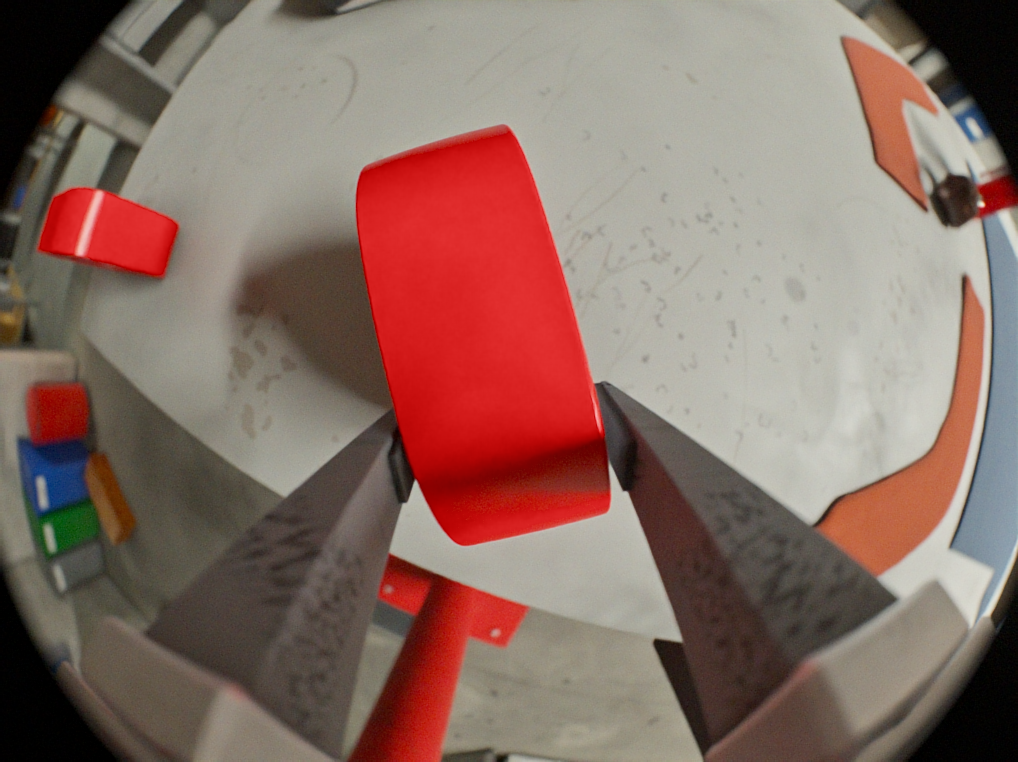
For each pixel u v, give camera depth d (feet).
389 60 0.584
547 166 0.582
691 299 0.581
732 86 0.560
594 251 0.584
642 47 0.565
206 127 0.603
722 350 0.582
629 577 0.598
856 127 0.544
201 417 0.619
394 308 0.234
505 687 3.183
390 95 0.587
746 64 0.554
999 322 0.506
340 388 0.605
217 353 0.613
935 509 0.549
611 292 0.586
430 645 1.790
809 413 0.578
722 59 0.557
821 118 0.550
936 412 0.558
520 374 0.233
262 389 0.611
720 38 0.553
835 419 0.575
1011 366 0.504
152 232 0.482
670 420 0.588
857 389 0.571
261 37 0.590
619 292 0.585
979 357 0.525
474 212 0.231
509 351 0.233
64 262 3.329
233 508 3.228
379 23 0.581
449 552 0.607
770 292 0.575
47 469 2.199
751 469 0.585
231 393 0.614
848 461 0.576
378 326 0.235
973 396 0.531
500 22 0.573
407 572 3.130
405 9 0.578
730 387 0.583
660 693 3.134
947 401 0.555
